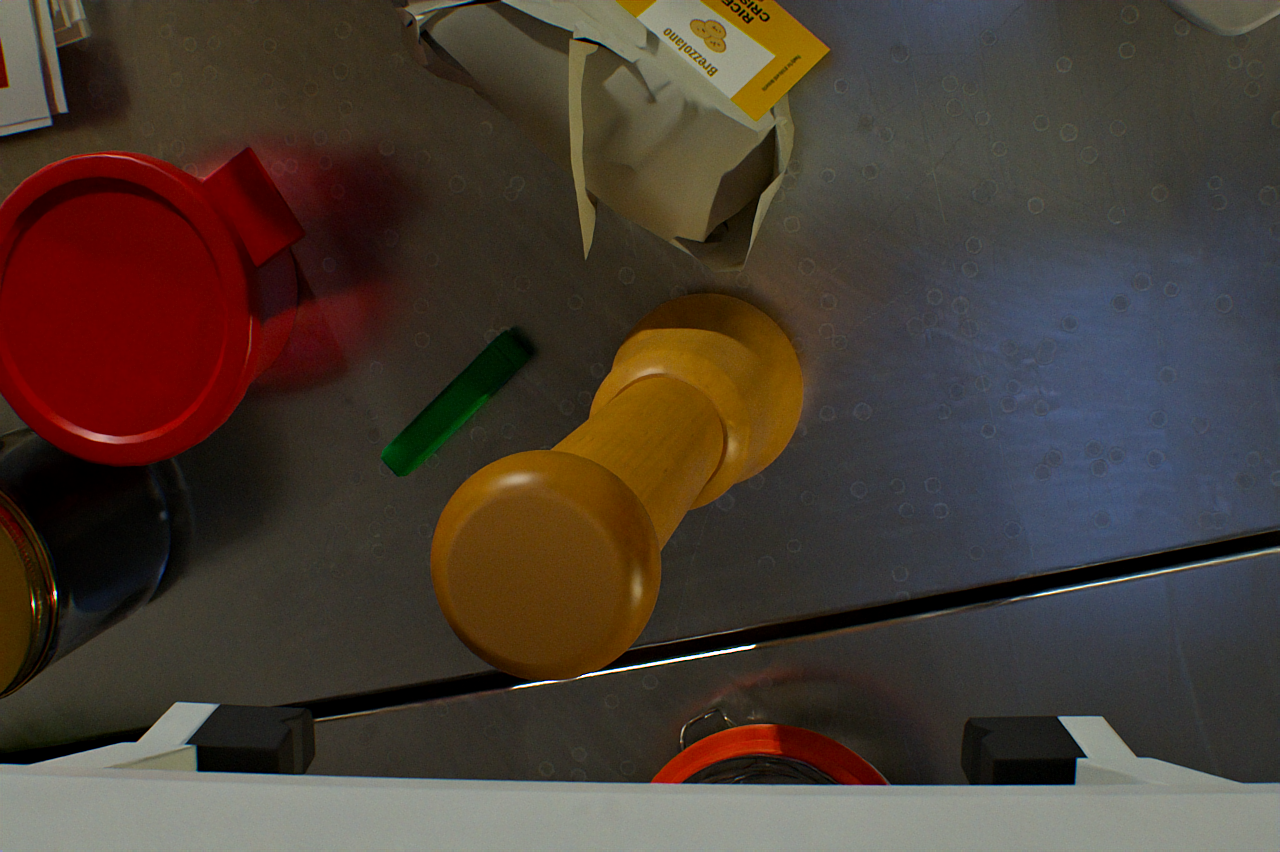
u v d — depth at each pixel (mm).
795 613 523
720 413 432
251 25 518
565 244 513
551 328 520
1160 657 504
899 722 524
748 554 522
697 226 459
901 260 495
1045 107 478
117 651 573
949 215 490
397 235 523
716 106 433
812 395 508
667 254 508
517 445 530
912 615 518
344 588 551
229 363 476
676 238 468
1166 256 480
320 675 560
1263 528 490
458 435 533
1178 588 499
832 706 527
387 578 548
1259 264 475
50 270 483
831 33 485
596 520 307
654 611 532
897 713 524
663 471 362
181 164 532
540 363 523
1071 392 493
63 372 489
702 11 446
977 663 515
